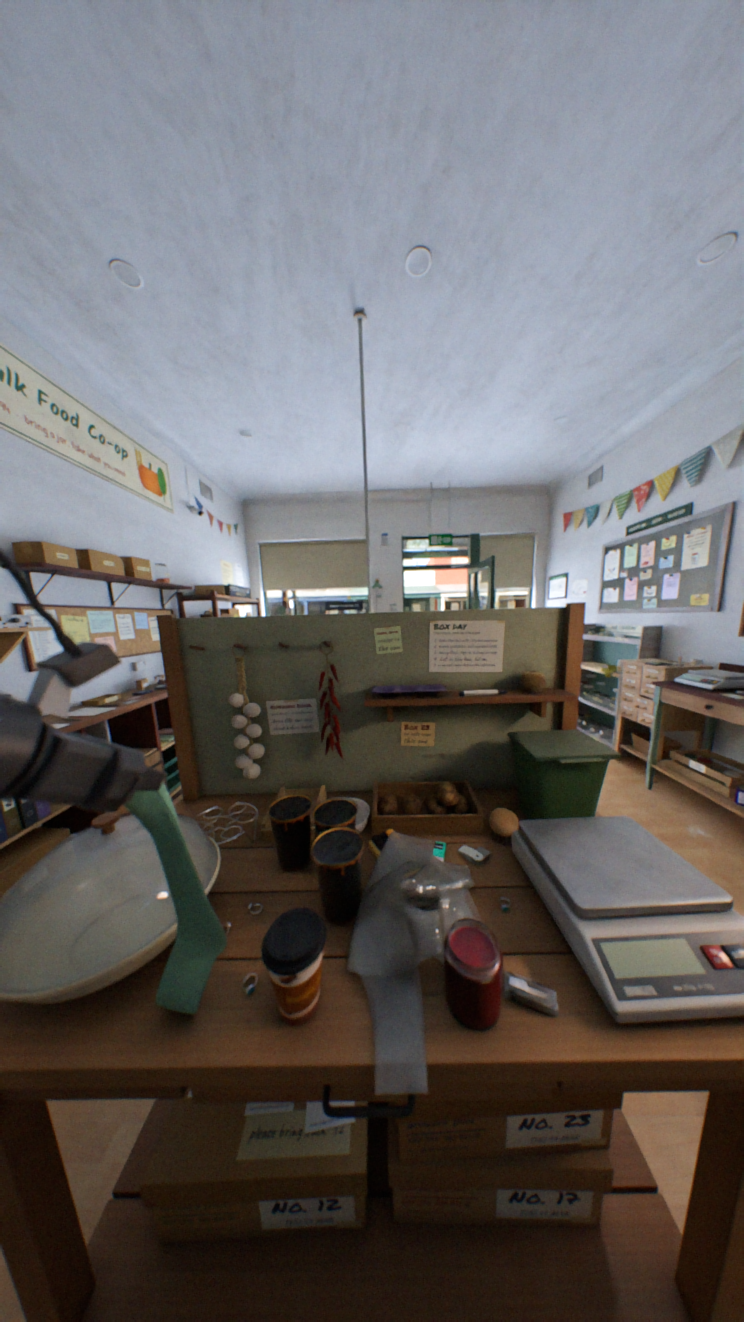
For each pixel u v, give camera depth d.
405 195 1.340
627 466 3.120
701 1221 0.502
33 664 1.783
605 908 0.465
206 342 2.014
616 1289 0.550
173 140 1.168
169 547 2.979
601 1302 0.540
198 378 2.309
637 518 3.017
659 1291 0.548
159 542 2.847
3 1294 0.656
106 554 2.067
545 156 1.238
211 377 2.303
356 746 0.939
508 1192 0.596
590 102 1.110
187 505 3.261
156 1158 0.597
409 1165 0.582
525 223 1.449
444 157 1.232
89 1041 0.403
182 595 3.047
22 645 1.744
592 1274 0.563
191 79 1.038
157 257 1.539
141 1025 0.418
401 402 2.634
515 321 1.934
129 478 2.513
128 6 0.912
